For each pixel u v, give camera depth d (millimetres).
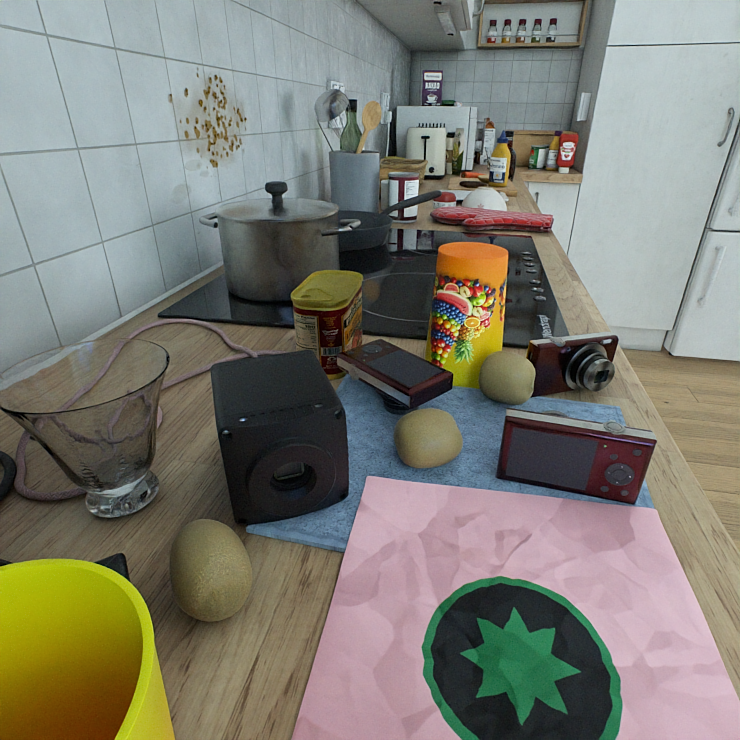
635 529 308
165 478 356
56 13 487
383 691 225
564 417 328
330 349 471
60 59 495
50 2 480
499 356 425
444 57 2650
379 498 332
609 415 429
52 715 158
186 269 749
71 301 536
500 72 2634
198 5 715
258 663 237
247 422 279
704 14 1943
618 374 506
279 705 220
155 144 649
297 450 282
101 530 311
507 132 1843
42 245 493
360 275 525
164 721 123
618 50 2043
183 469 365
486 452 381
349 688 226
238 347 536
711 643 244
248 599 268
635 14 1980
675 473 366
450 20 1725
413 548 294
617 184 2272
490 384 426
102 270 577
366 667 234
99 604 139
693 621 252
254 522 310
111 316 599
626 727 213
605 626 252
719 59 1997
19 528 312
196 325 610
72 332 542
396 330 586
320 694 222
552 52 2551
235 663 237
